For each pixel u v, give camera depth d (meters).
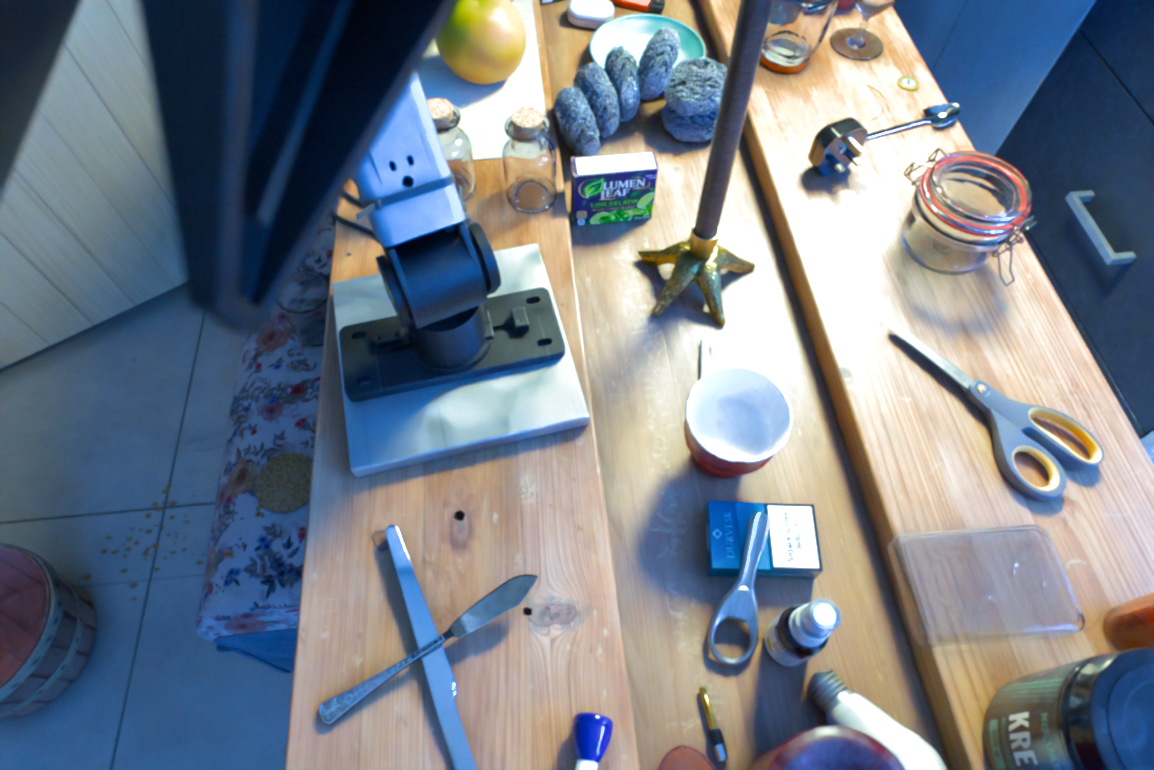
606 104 0.775
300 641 0.505
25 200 1.342
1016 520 0.558
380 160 0.442
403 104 0.434
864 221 0.721
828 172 0.750
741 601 0.538
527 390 0.596
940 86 1.568
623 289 0.716
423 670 0.496
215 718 1.238
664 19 0.918
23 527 1.412
